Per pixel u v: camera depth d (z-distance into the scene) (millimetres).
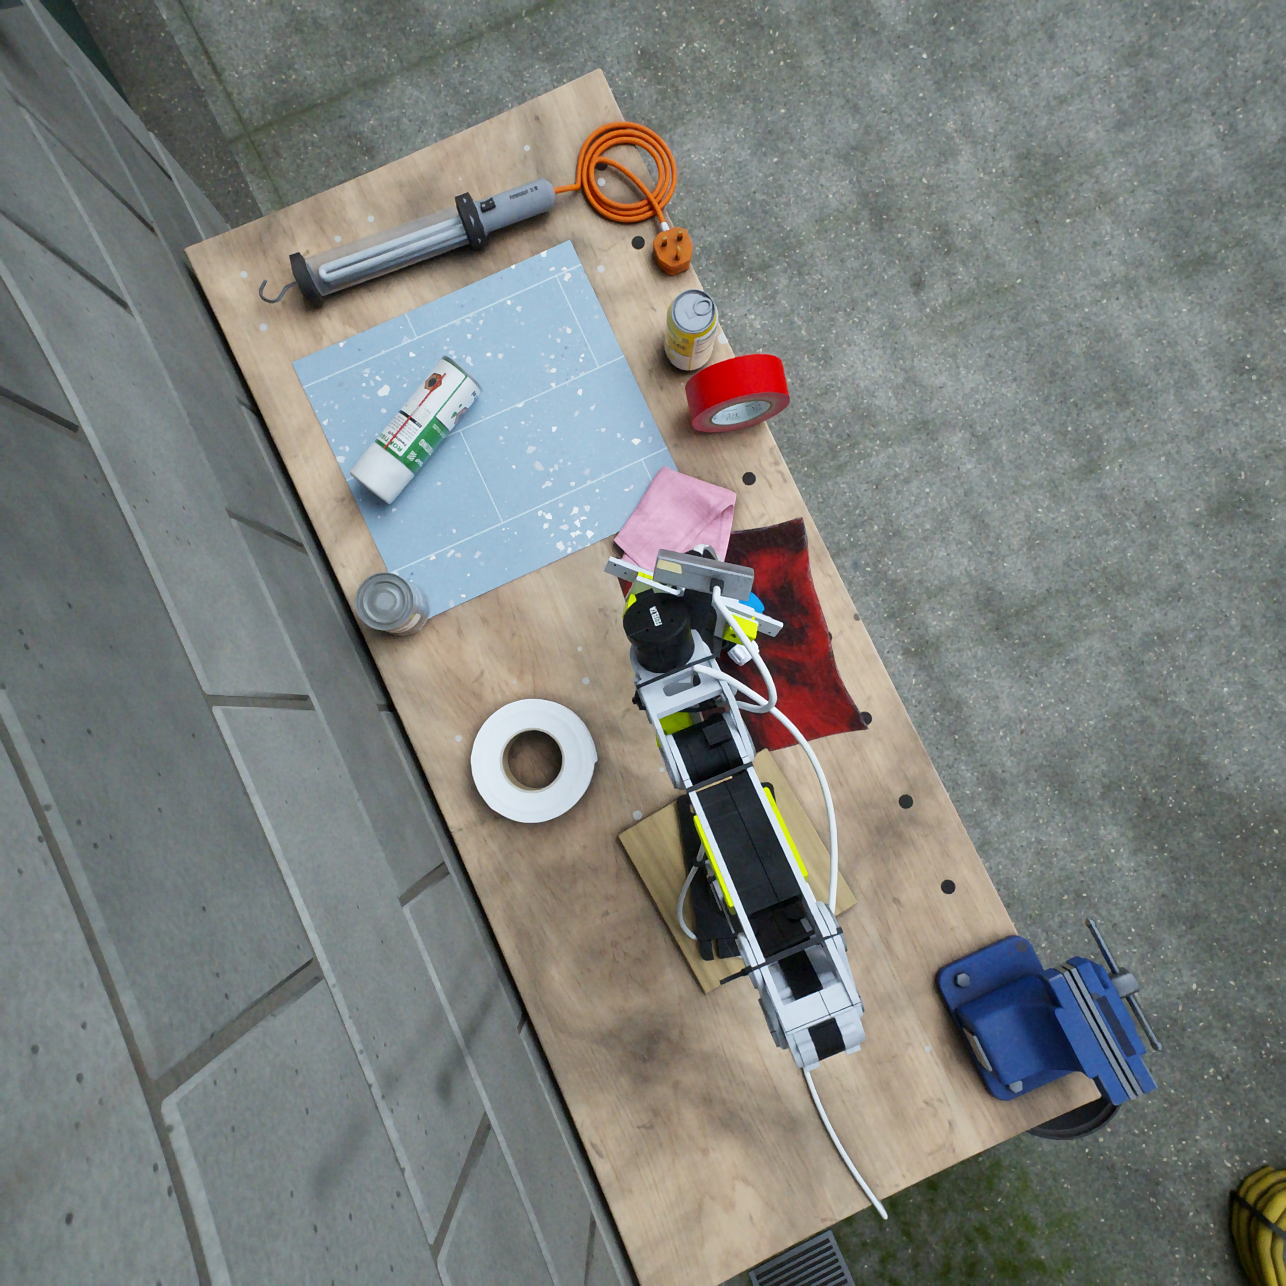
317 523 1193
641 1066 1141
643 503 1175
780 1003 702
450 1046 867
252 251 1220
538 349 1210
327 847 789
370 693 1139
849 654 1180
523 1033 1139
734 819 774
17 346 683
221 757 676
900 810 1165
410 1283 621
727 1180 1131
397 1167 664
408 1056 763
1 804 447
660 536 1174
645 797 1166
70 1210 398
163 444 852
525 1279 816
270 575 974
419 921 934
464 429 1202
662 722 866
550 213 1225
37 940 431
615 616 1184
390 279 1218
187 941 536
